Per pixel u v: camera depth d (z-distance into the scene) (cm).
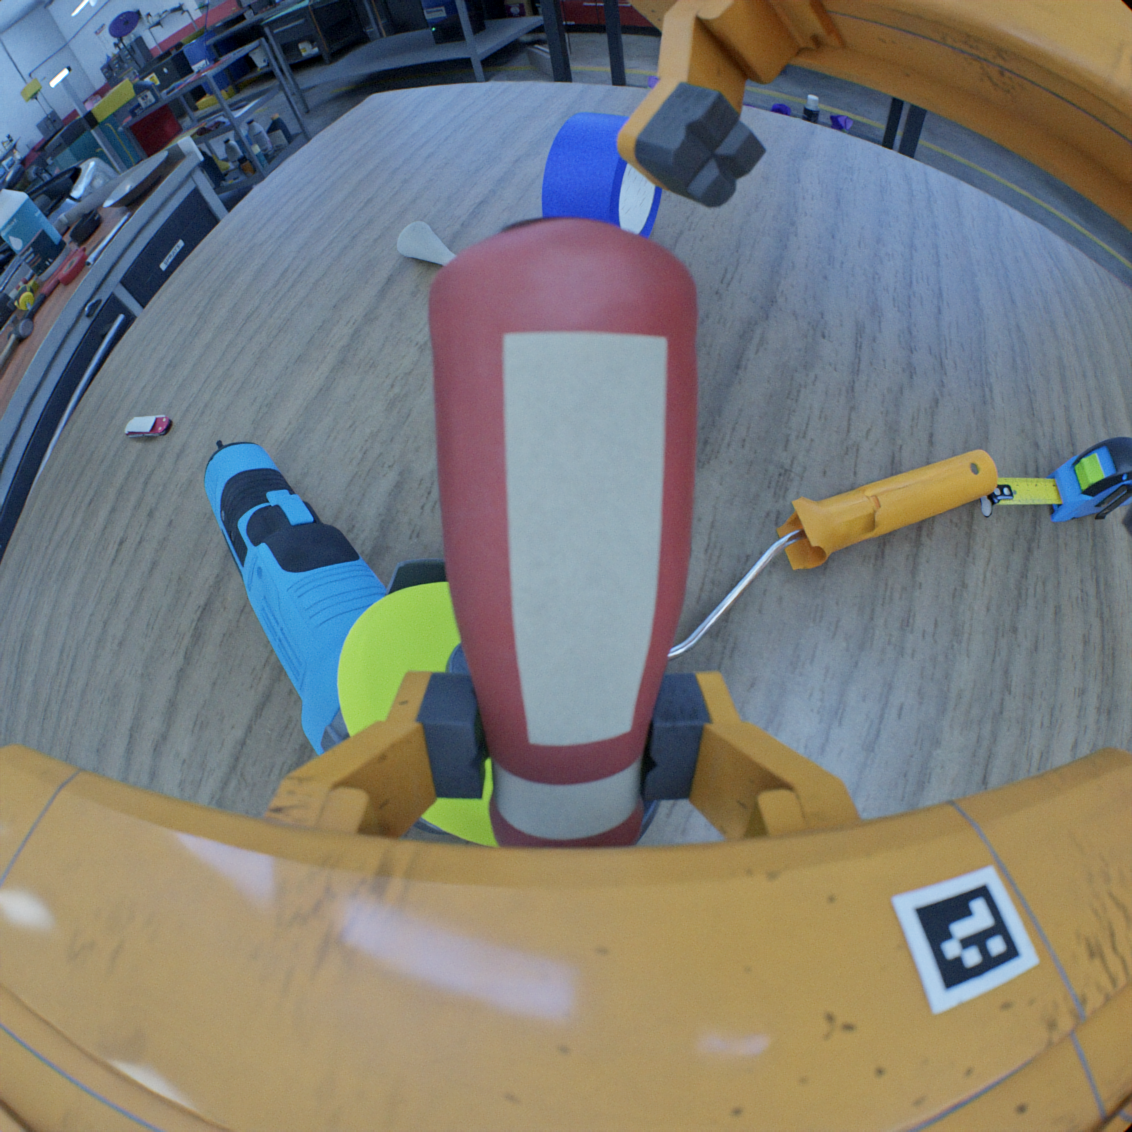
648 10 7.6
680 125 6.5
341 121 58.5
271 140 194.6
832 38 5.7
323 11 264.1
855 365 32.9
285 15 167.9
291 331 40.8
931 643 26.4
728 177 7.5
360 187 48.3
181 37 291.7
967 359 32.1
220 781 28.8
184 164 59.2
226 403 39.2
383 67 220.7
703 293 36.3
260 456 30.9
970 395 31.1
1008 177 166.4
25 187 346.3
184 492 36.8
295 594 23.9
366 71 223.4
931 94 5.1
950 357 32.3
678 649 26.3
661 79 6.6
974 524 28.2
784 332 34.3
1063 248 36.0
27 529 40.2
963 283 34.7
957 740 24.4
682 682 9.4
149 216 57.4
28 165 325.4
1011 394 30.7
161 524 36.1
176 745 30.0
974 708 24.7
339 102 254.4
